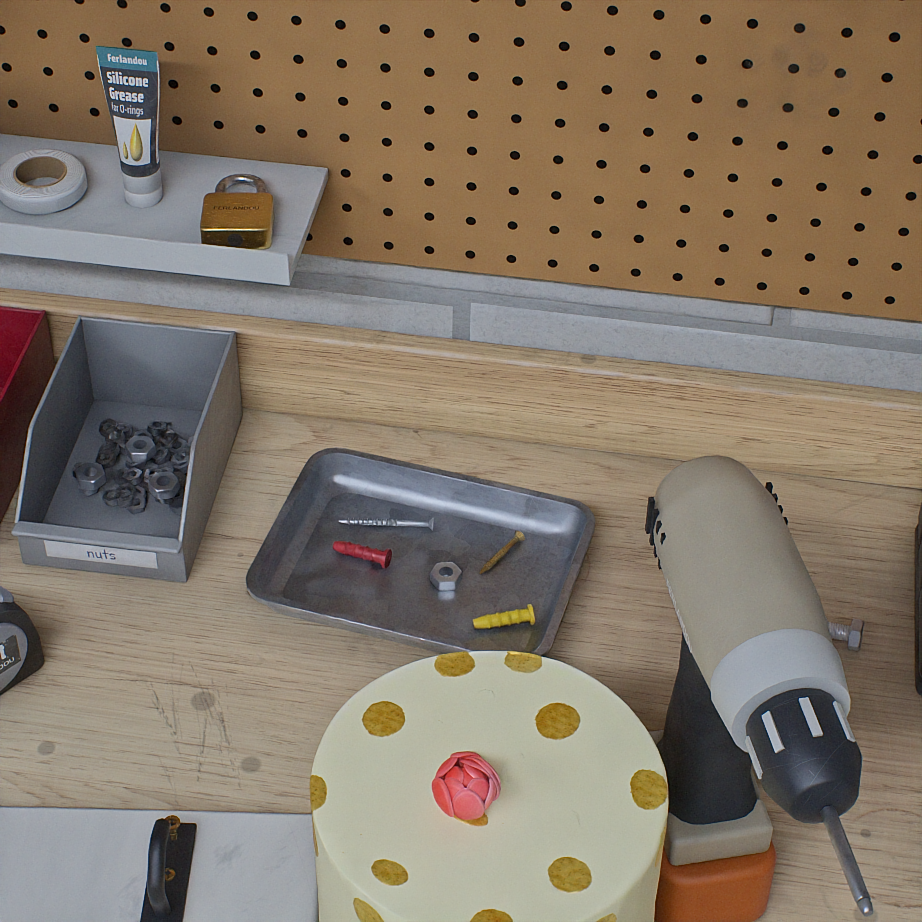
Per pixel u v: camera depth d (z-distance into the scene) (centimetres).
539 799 92.0
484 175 117.9
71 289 132.6
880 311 120.0
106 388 133.7
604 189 117.2
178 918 103.0
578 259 121.0
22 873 105.3
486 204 119.3
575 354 128.3
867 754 114.0
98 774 112.4
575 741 94.5
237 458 131.2
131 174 114.6
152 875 100.5
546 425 131.0
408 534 125.7
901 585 123.5
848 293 119.5
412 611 121.0
